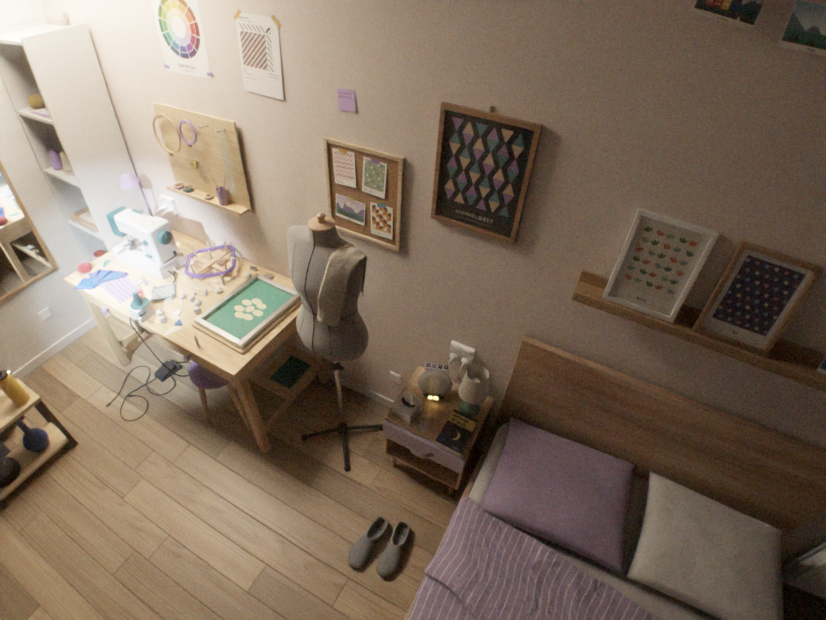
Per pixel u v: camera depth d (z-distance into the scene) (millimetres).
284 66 1593
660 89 1105
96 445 2314
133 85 2038
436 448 1949
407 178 1646
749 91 1010
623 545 1615
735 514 1689
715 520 1653
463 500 1729
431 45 1312
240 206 2152
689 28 995
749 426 1527
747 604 1423
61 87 1921
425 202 1674
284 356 2659
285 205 2044
